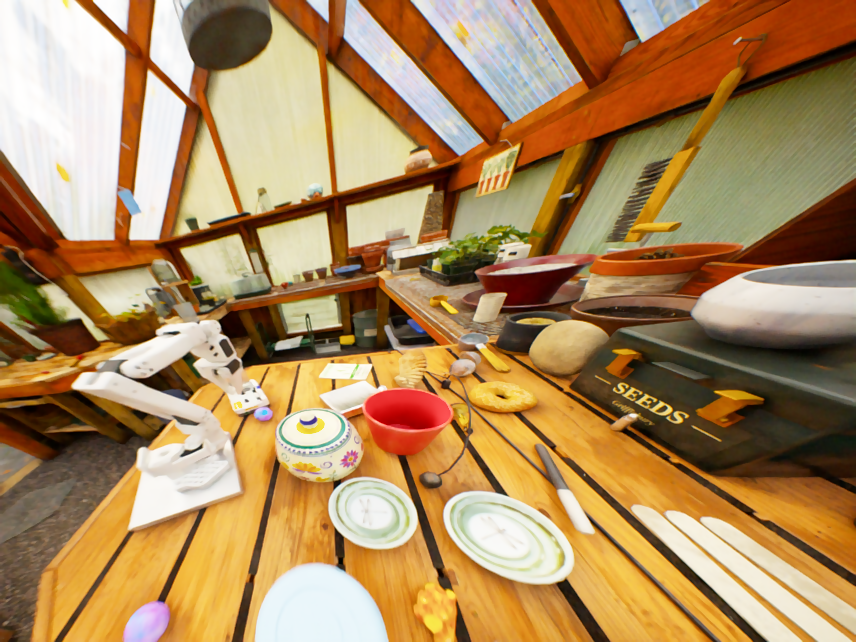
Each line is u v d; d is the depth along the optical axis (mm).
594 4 604
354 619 129
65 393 1395
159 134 1448
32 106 908
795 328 202
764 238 363
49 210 1185
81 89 1000
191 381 1637
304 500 316
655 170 588
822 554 190
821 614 166
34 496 1430
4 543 1192
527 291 674
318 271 2005
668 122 613
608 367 320
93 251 1421
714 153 548
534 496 266
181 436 492
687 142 525
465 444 281
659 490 248
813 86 431
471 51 923
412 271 1482
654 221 662
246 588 245
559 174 839
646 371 289
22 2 746
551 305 644
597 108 704
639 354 288
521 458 307
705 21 504
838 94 412
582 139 753
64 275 1258
